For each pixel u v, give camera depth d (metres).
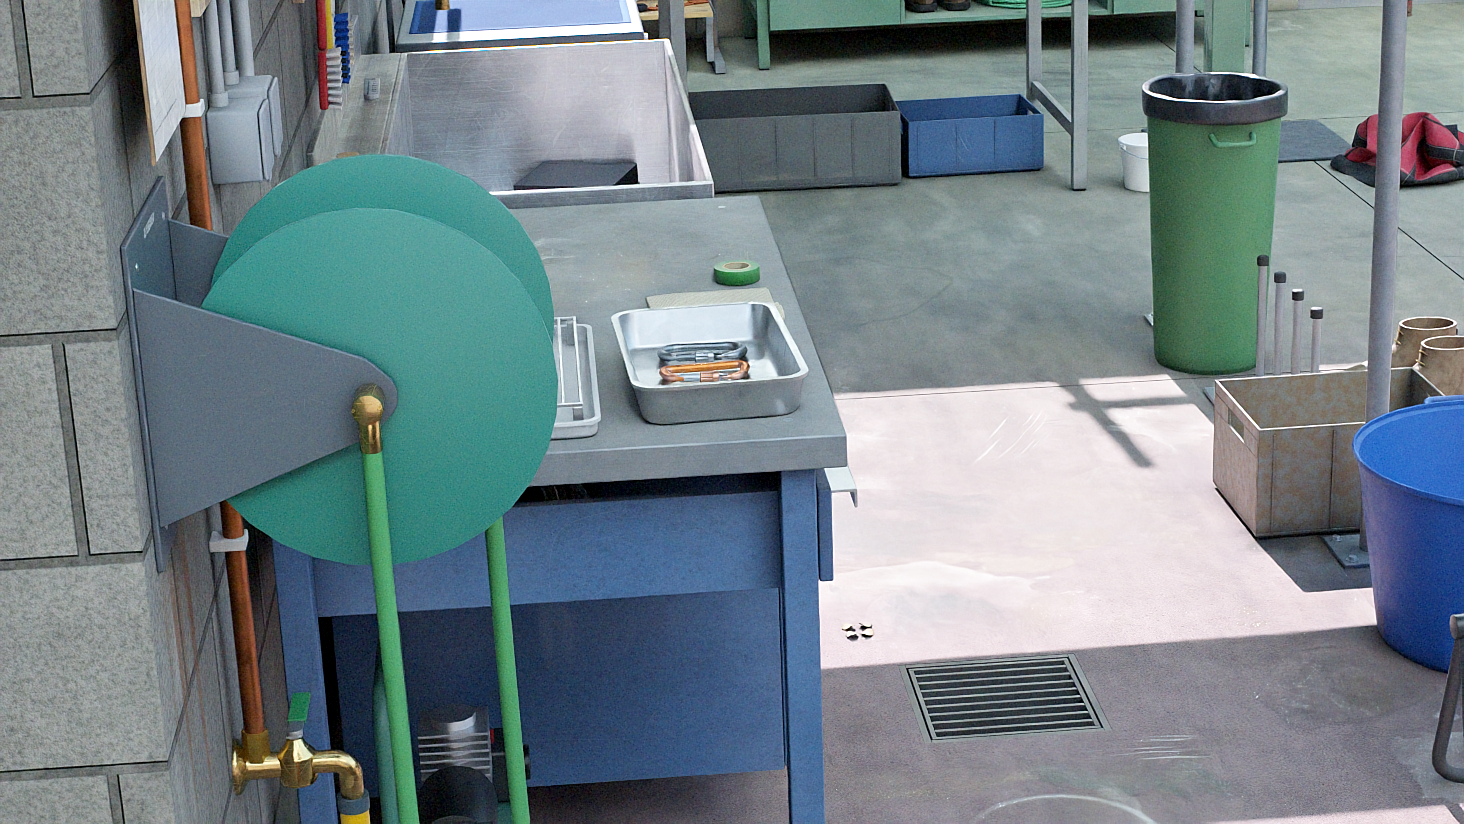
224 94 2.831
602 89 5.157
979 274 6.582
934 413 5.575
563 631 3.603
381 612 2.297
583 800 3.934
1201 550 4.790
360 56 5.090
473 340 2.277
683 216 3.819
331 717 3.817
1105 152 7.788
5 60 2.083
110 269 2.151
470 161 5.181
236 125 2.810
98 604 2.239
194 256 2.462
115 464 2.200
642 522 2.964
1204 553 4.776
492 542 2.476
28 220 2.127
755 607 3.616
